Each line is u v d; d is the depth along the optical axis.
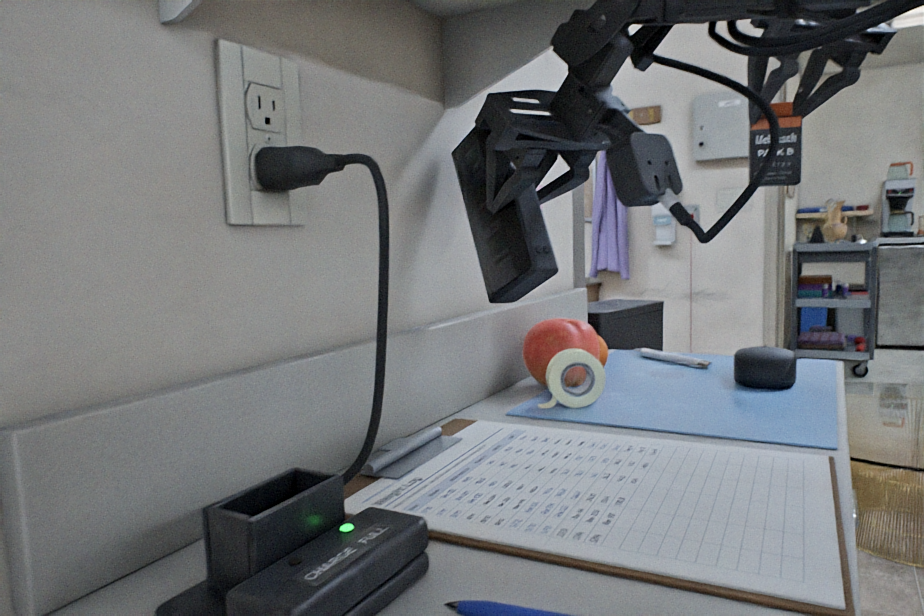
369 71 0.548
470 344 0.673
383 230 0.403
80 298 0.341
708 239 0.453
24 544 0.304
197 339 0.405
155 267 0.379
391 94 0.576
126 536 0.346
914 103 5.697
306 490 0.318
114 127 0.355
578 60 0.486
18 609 0.312
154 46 0.375
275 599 0.263
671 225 3.559
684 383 0.733
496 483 0.449
